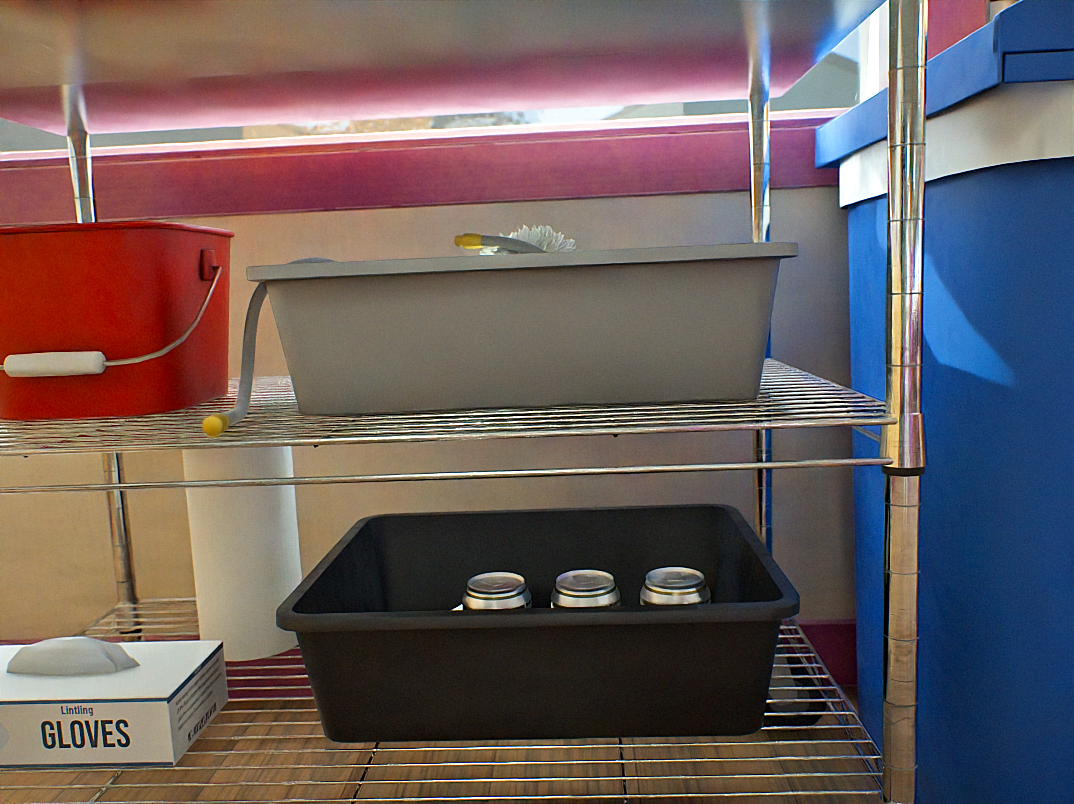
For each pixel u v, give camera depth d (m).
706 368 0.750
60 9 0.667
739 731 0.795
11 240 0.792
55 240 0.791
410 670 0.791
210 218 1.285
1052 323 0.732
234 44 0.779
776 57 0.911
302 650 0.798
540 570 1.100
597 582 0.852
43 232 0.790
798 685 1.182
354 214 1.275
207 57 0.817
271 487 1.008
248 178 1.254
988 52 0.696
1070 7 0.673
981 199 0.767
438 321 0.748
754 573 0.891
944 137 0.802
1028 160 0.724
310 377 0.765
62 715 0.788
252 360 0.859
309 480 0.667
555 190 1.237
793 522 1.306
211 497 0.988
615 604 0.839
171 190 1.261
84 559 1.363
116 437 0.722
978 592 0.816
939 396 0.859
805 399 0.772
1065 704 0.779
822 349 1.271
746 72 0.972
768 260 0.726
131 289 0.802
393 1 0.682
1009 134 0.721
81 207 1.148
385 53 0.830
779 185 1.223
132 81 0.893
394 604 1.107
